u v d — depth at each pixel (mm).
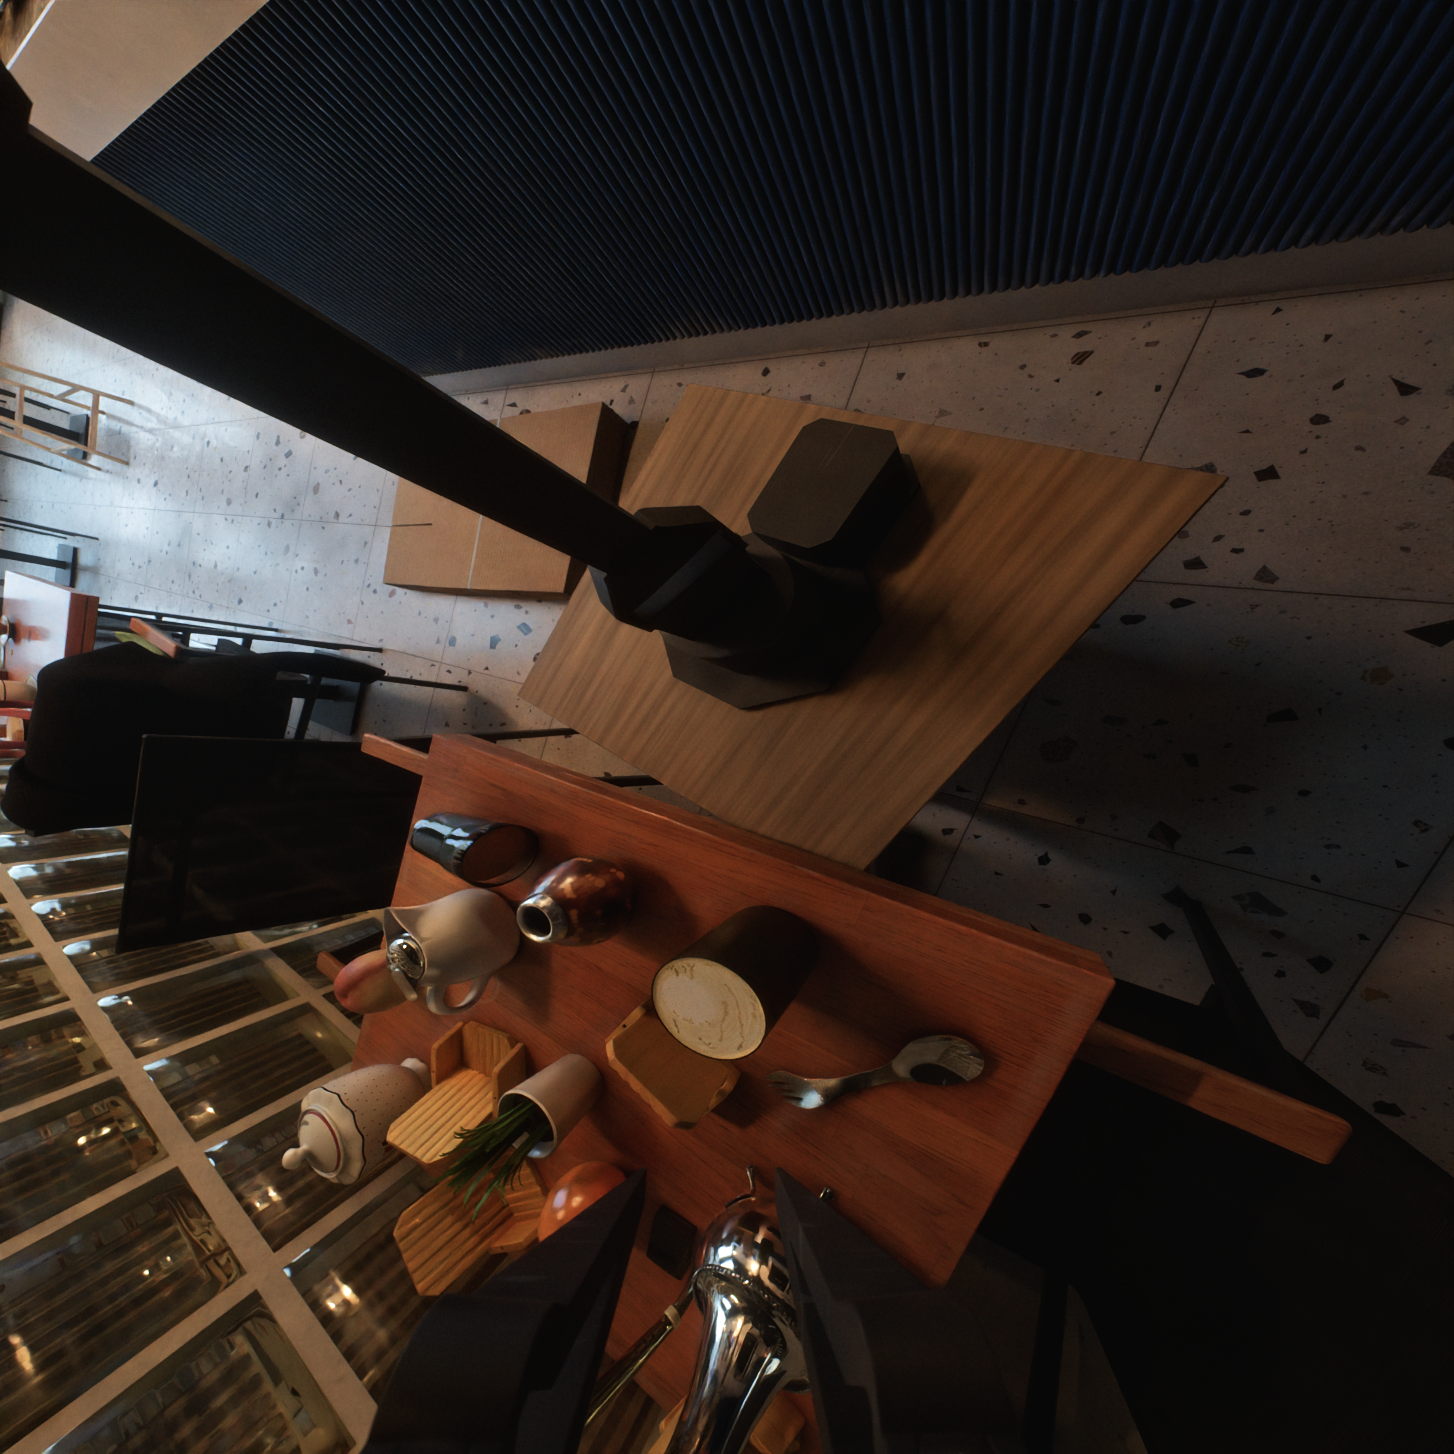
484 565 1486
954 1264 332
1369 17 492
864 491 354
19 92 96
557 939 374
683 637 374
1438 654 722
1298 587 786
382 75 733
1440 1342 318
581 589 545
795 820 437
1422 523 728
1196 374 838
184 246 121
